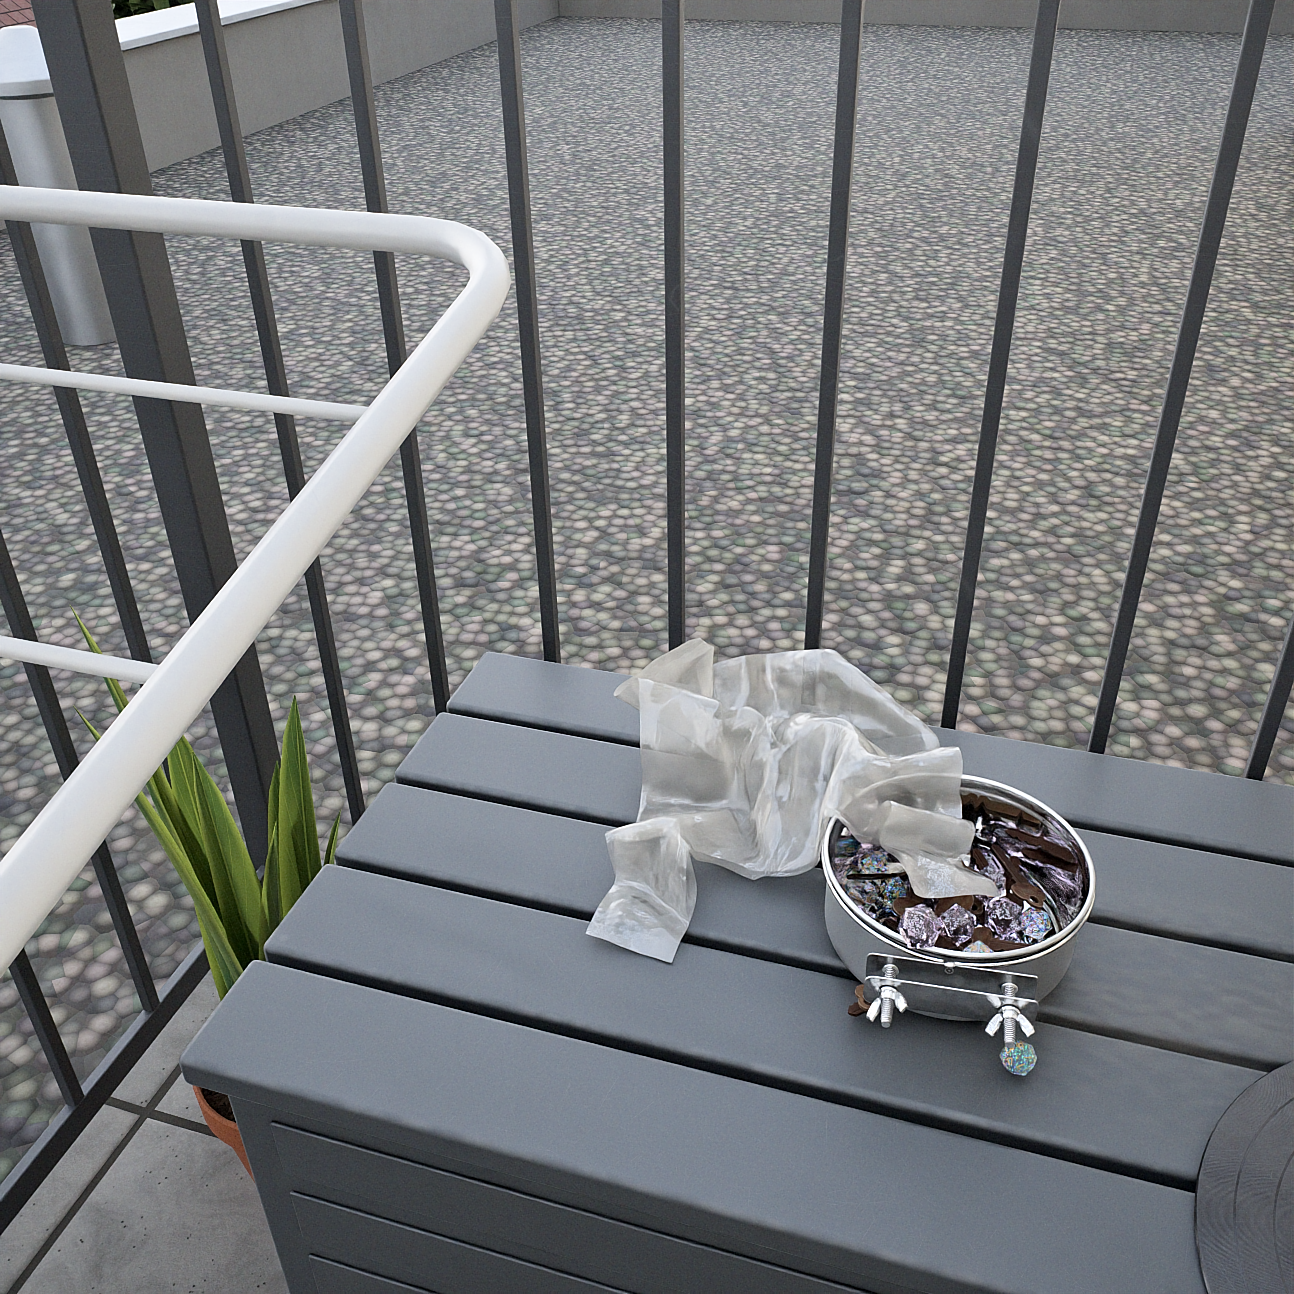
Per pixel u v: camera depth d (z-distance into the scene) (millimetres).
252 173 4482
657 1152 670
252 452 2527
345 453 257
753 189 4174
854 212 3920
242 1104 770
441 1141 687
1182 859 848
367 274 3483
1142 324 3047
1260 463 2406
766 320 3117
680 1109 692
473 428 2606
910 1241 627
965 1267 615
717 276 3414
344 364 2920
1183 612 1973
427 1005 756
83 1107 1118
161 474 1109
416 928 808
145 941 1435
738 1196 648
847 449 2490
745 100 5423
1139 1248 621
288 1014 752
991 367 852
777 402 2691
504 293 310
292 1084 710
